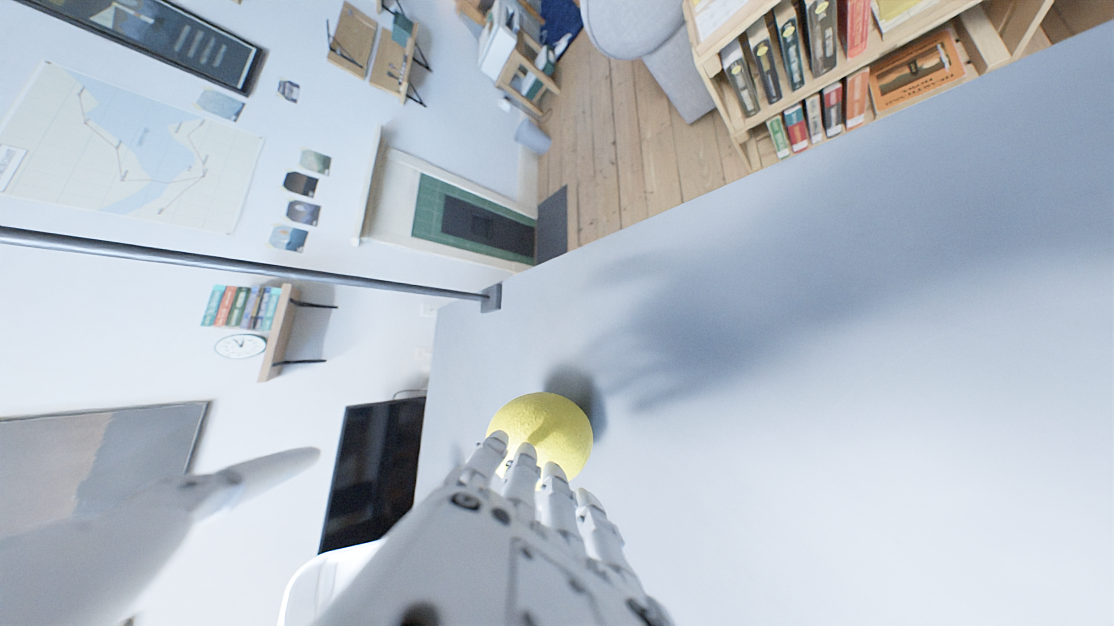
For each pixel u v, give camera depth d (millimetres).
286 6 1068
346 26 1193
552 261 293
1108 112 75
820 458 109
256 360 838
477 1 1599
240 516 762
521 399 195
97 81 735
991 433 81
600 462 198
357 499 815
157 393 709
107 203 710
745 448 129
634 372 186
